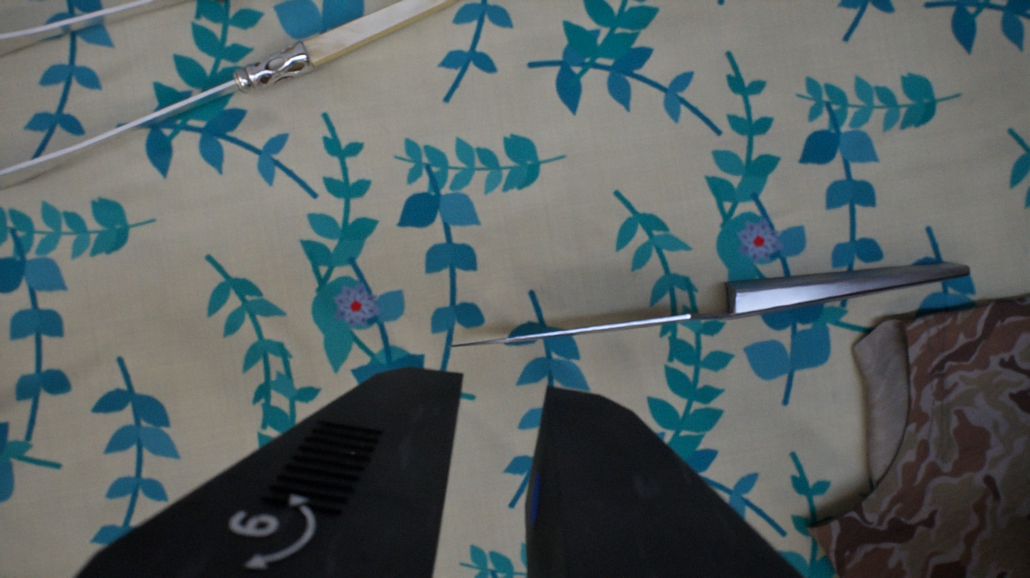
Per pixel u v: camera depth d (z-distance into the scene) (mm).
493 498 314
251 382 311
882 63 321
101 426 309
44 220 309
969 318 313
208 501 83
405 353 313
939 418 315
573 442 109
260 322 311
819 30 320
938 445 312
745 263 318
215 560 73
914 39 321
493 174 315
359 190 313
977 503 303
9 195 308
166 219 310
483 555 314
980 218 322
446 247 314
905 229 321
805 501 319
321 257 312
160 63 311
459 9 315
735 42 319
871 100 320
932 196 321
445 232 314
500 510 314
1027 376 319
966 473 306
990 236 322
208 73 311
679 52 318
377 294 313
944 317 310
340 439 100
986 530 299
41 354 308
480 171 315
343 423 104
